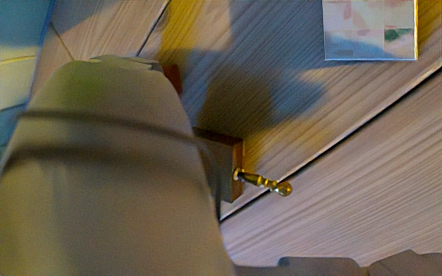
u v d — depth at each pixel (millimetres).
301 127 184
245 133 208
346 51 138
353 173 173
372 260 182
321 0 138
